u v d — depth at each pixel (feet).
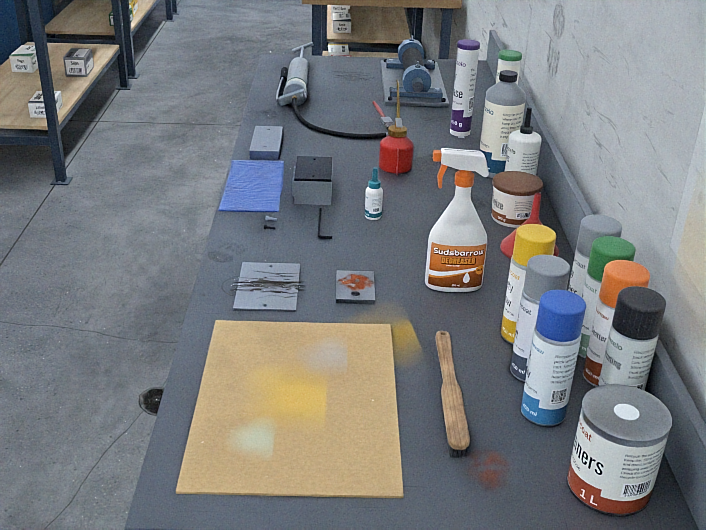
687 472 3.784
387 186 6.486
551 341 3.955
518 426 4.193
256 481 3.808
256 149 6.833
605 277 4.216
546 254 4.479
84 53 14.640
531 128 6.155
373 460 3.943
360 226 5.923
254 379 4.426
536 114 6.966
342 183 6.508
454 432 3.968
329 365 4.546
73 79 14.473
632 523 3.679
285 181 6.509
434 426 4.175
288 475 3.845
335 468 3.892
